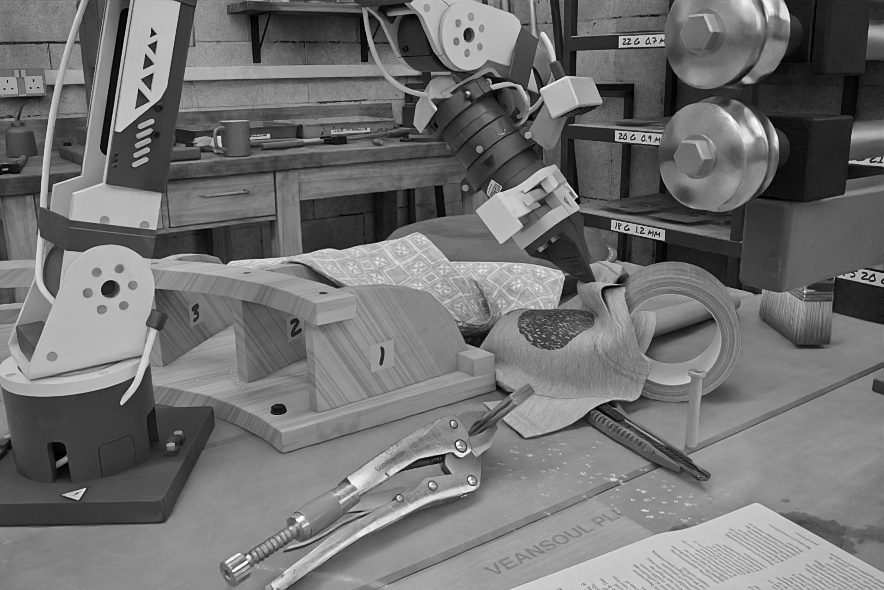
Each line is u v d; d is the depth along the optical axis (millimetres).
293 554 452
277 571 436
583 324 659
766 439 583
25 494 485
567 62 2389
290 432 570
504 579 419
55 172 1929
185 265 673
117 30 521
